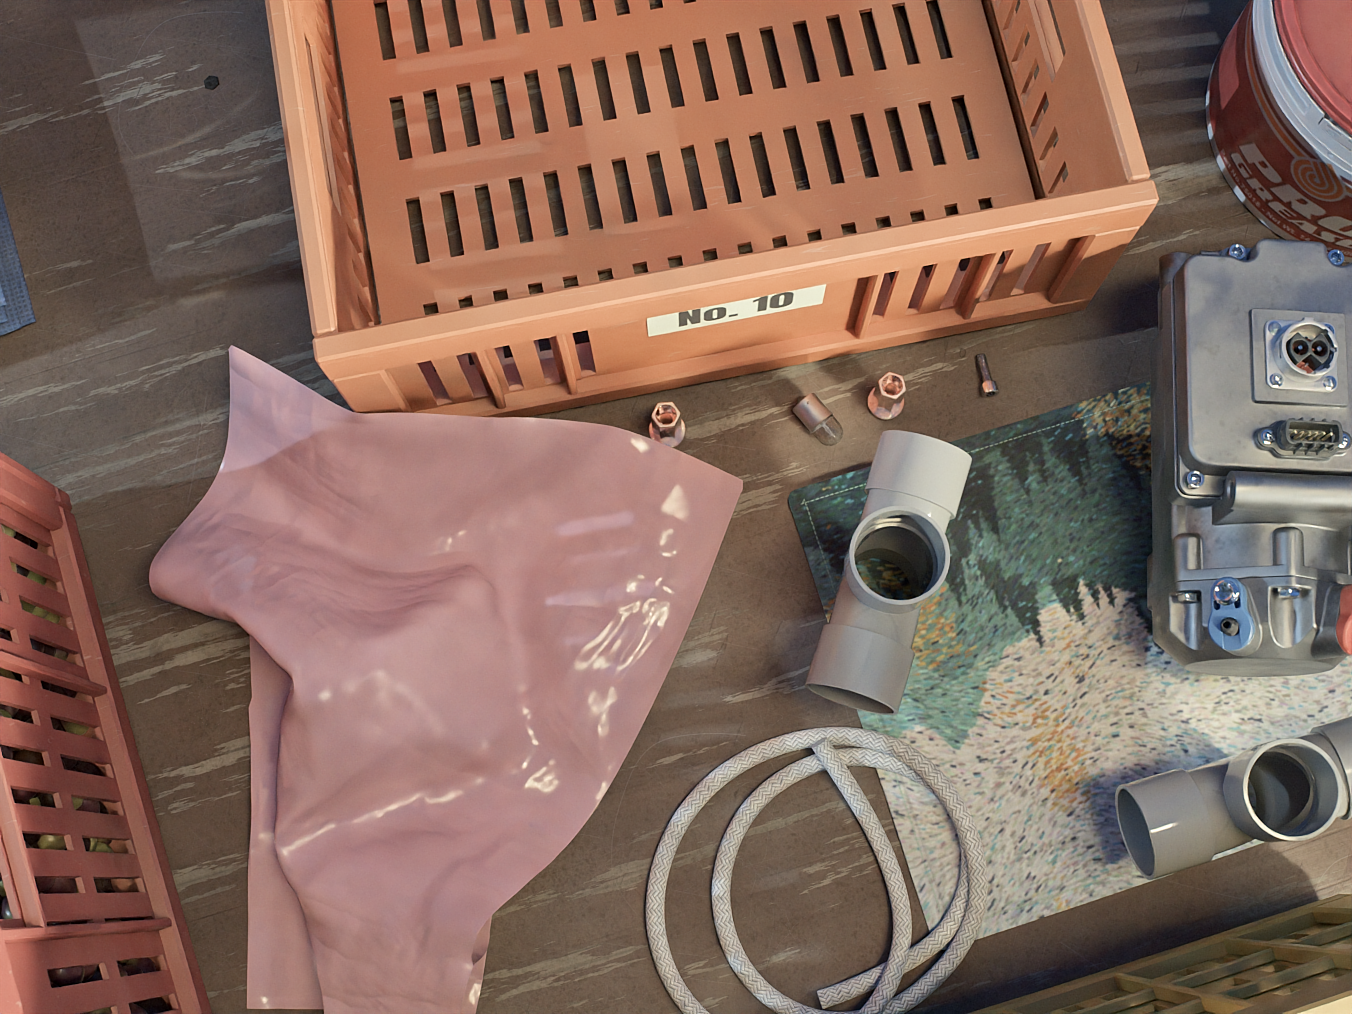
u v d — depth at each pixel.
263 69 1.005
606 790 0.903
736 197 0.981
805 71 0.999
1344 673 0.912
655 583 0.918
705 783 0.897
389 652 0.866
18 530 0.862
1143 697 0.911
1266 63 0.871
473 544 0.934
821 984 0.882
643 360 0.913
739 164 0.969
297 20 0.846
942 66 0.981
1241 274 0.825
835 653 0.828
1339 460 0.803
